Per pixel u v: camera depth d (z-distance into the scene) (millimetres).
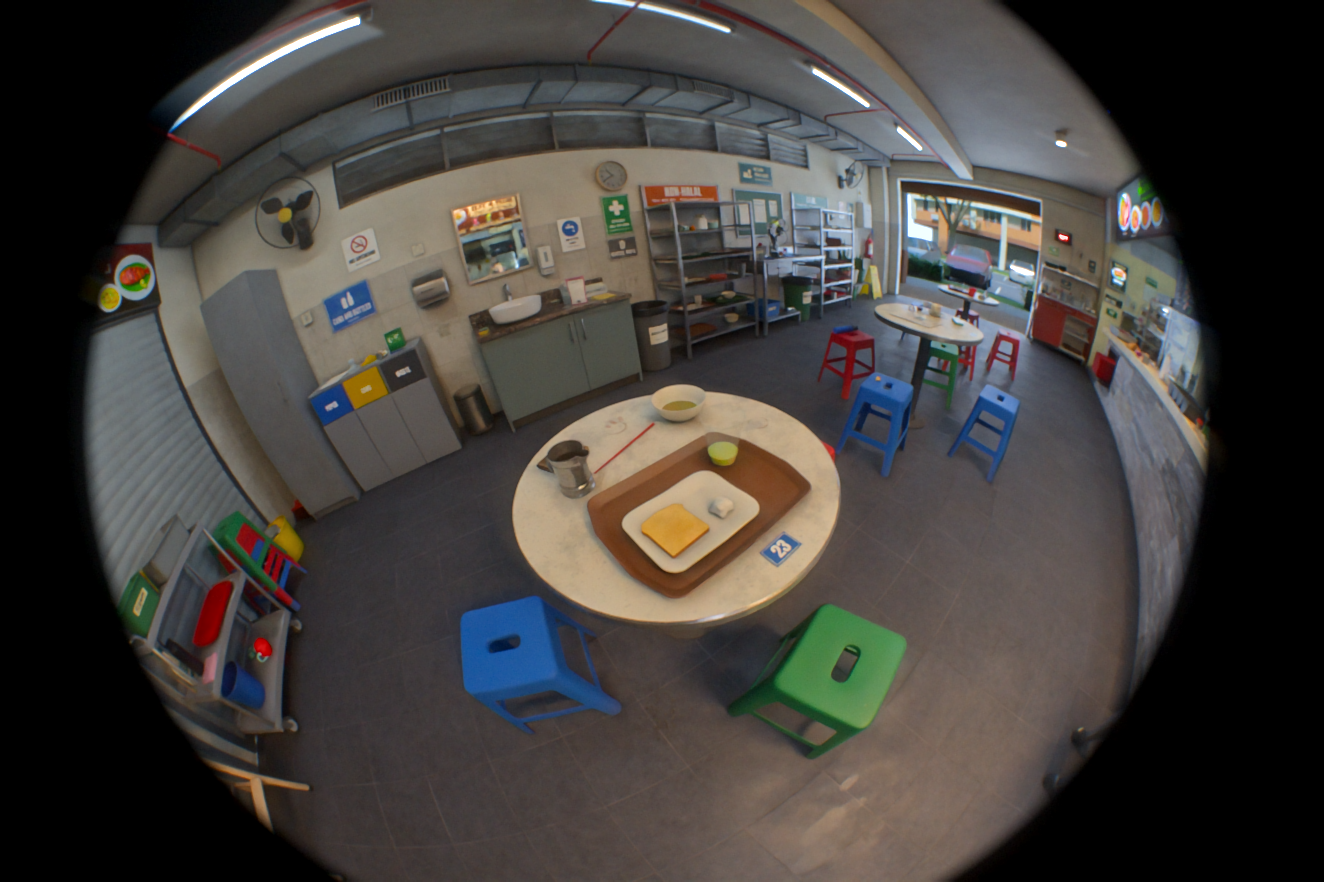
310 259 1399
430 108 1198
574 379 2549
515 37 877
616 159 2299
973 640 658
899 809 275
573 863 312
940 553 1035
